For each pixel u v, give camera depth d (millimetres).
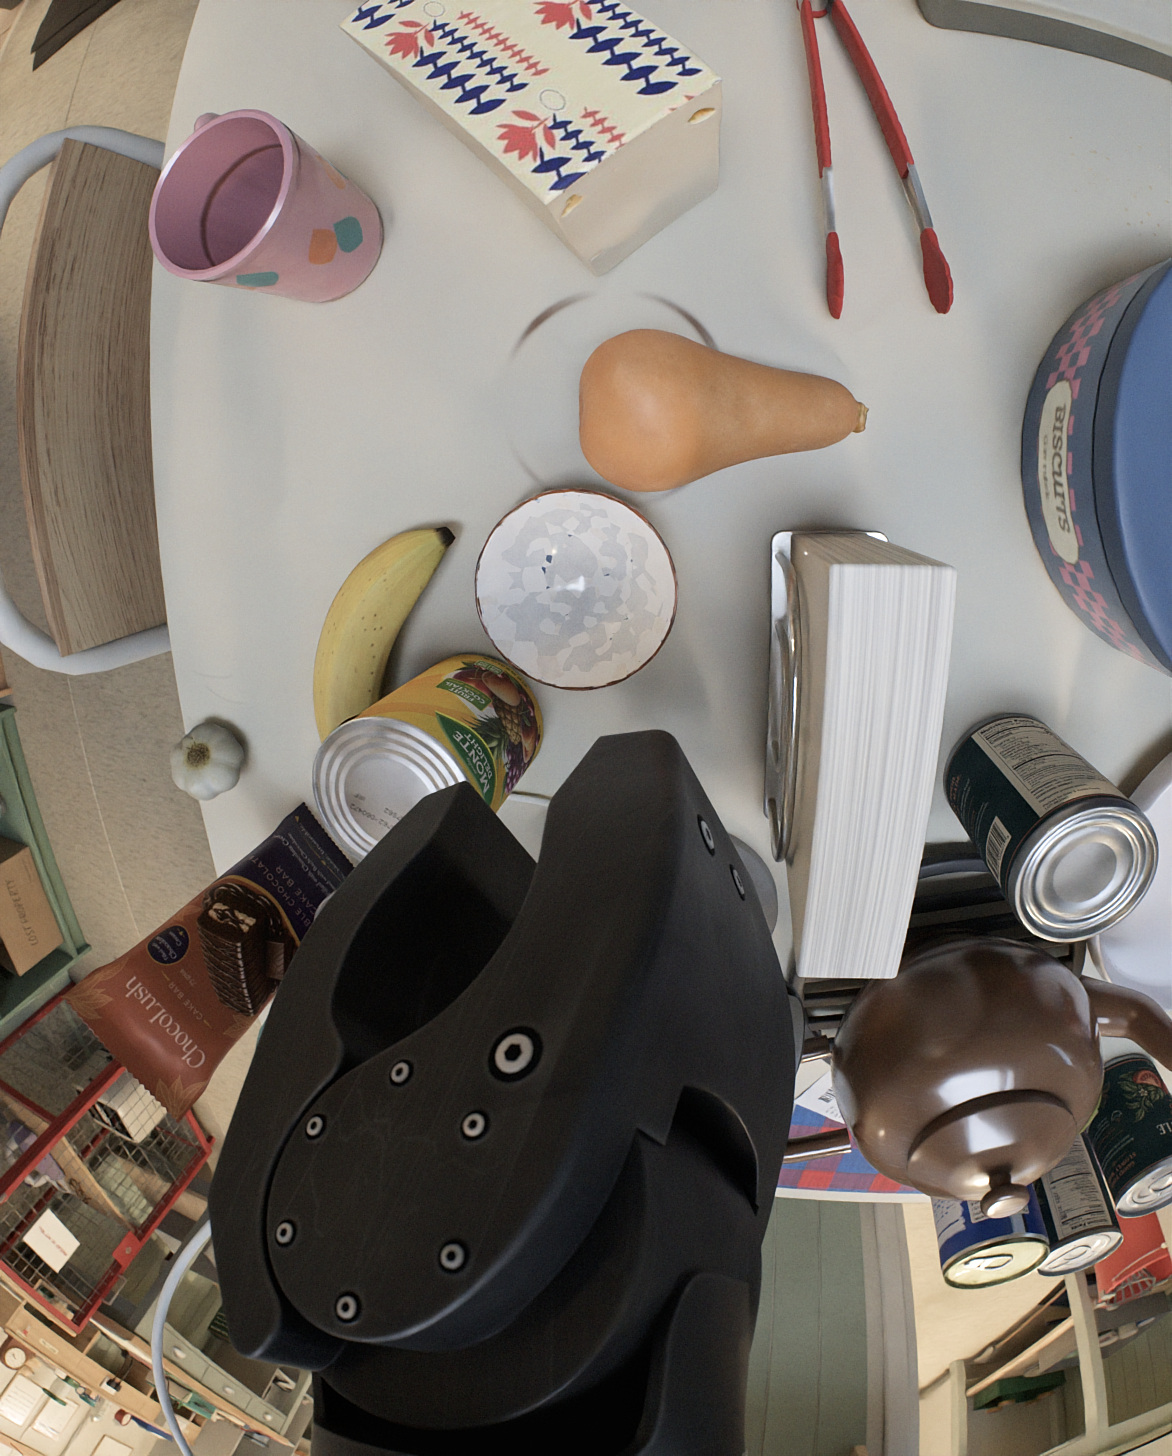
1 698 1496
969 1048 233
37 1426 929
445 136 255
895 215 233
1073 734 293
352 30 168
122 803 1494
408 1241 64
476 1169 69
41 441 316
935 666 178
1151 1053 234
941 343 249
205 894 306
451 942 138
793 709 226
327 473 327
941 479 270
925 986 266
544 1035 80
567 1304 62
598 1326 58
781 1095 121
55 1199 1637
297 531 342
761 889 343
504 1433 74
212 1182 81
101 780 1487
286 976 114
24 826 1538
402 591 312
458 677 307
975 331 243
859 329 255
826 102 218
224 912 306
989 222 223
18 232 1022
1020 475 260
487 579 294
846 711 188
